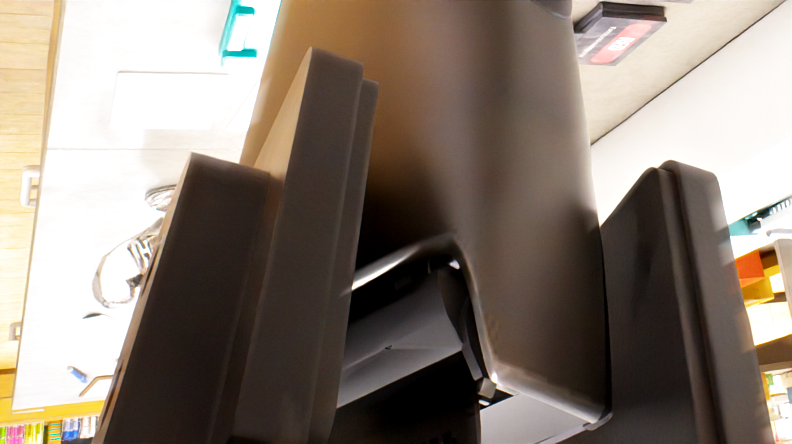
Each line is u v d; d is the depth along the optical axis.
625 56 0.890
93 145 0.905
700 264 0.100
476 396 0.091
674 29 0.891
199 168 0.089
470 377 0.092
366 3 0.123
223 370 0.078
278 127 0.099
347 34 0.121
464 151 0.103
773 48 0.880
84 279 1.307
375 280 0.108
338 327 0.077
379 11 0.120
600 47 0.861
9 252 4.173
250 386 0.069
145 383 0.074
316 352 0.074
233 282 0.083
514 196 0.101
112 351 1.764
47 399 2.105
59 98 0.805
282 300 0.075
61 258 1.204
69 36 0.716
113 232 1.147
